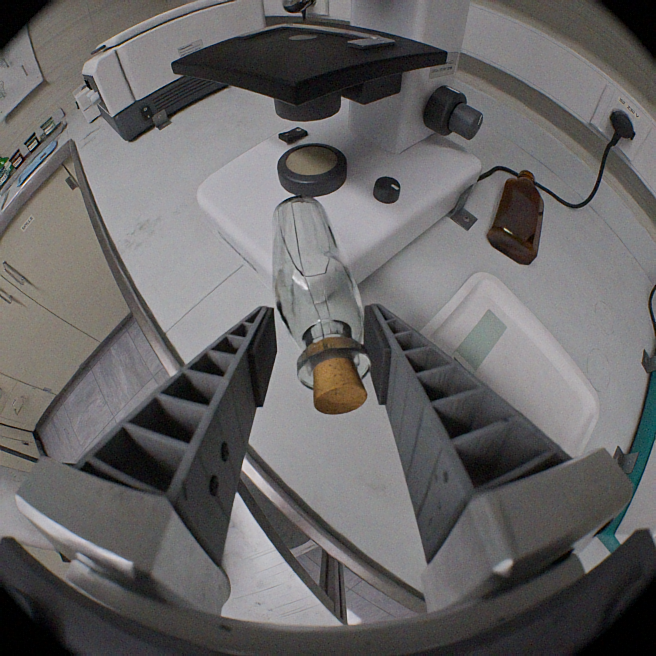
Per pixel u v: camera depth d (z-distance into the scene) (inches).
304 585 12.13
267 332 3.31
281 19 18.52
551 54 6.79
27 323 27.02
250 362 2.69
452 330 9.75
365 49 4.23
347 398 2.96
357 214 8.80
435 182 9.42
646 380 8.34
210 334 10.02
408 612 28.49
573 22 3.85
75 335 37.13
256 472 7.76
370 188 9.26
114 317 42.90
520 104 12.59
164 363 9.06
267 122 15.14
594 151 10.35
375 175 9.52
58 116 24.32
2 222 16.05
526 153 14.42
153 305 10.53
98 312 39.15
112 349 47.04
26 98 15.39
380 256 9.45
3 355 24.21
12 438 28.09
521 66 9.09
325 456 8.44
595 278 10.68
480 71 12.76
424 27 4.98
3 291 20.80
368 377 9.35
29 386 31.67
